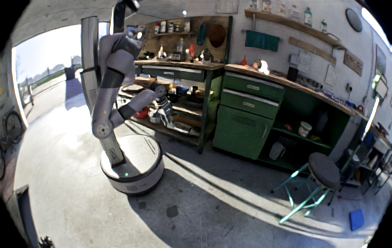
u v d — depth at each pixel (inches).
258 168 45.99
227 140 45.78
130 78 21.73
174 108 46.24
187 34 45.86
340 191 28.22
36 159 27.69
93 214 23.31
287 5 25.26
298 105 43.17
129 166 30.72
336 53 23.76
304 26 23.46
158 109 24.76
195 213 30.71
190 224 27.72
